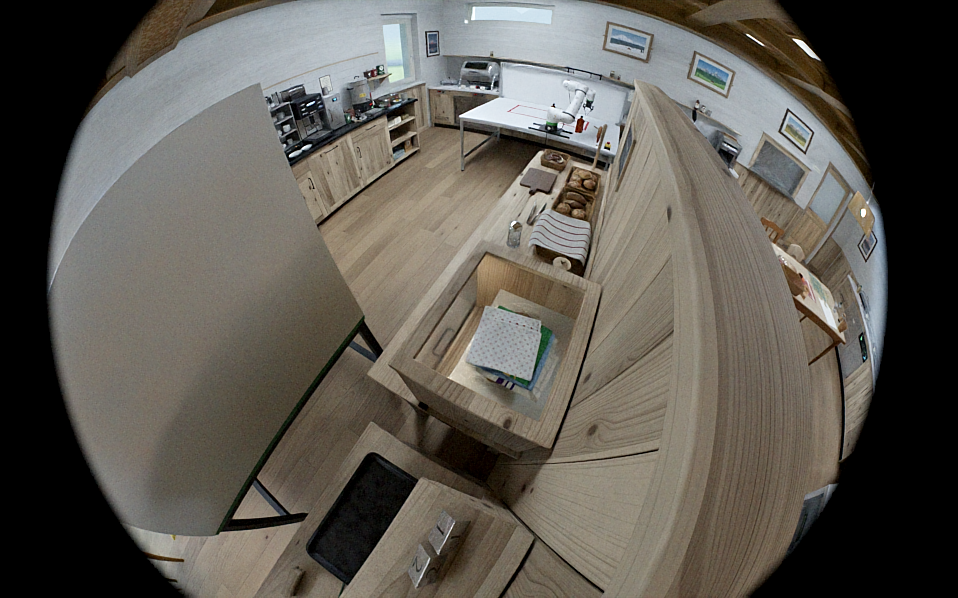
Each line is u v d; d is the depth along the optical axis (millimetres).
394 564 282
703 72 2146
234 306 531
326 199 2704
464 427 844
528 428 510
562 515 262
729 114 2314
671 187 315
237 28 1141
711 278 193
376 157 3133
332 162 2559
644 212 533
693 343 160
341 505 605
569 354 614
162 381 344
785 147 1889
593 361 530
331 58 2298
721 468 96
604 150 2359
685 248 227
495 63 3483
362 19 2265
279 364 733
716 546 62
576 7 2440
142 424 269
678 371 166
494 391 742
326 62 2277
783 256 1556
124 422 214
